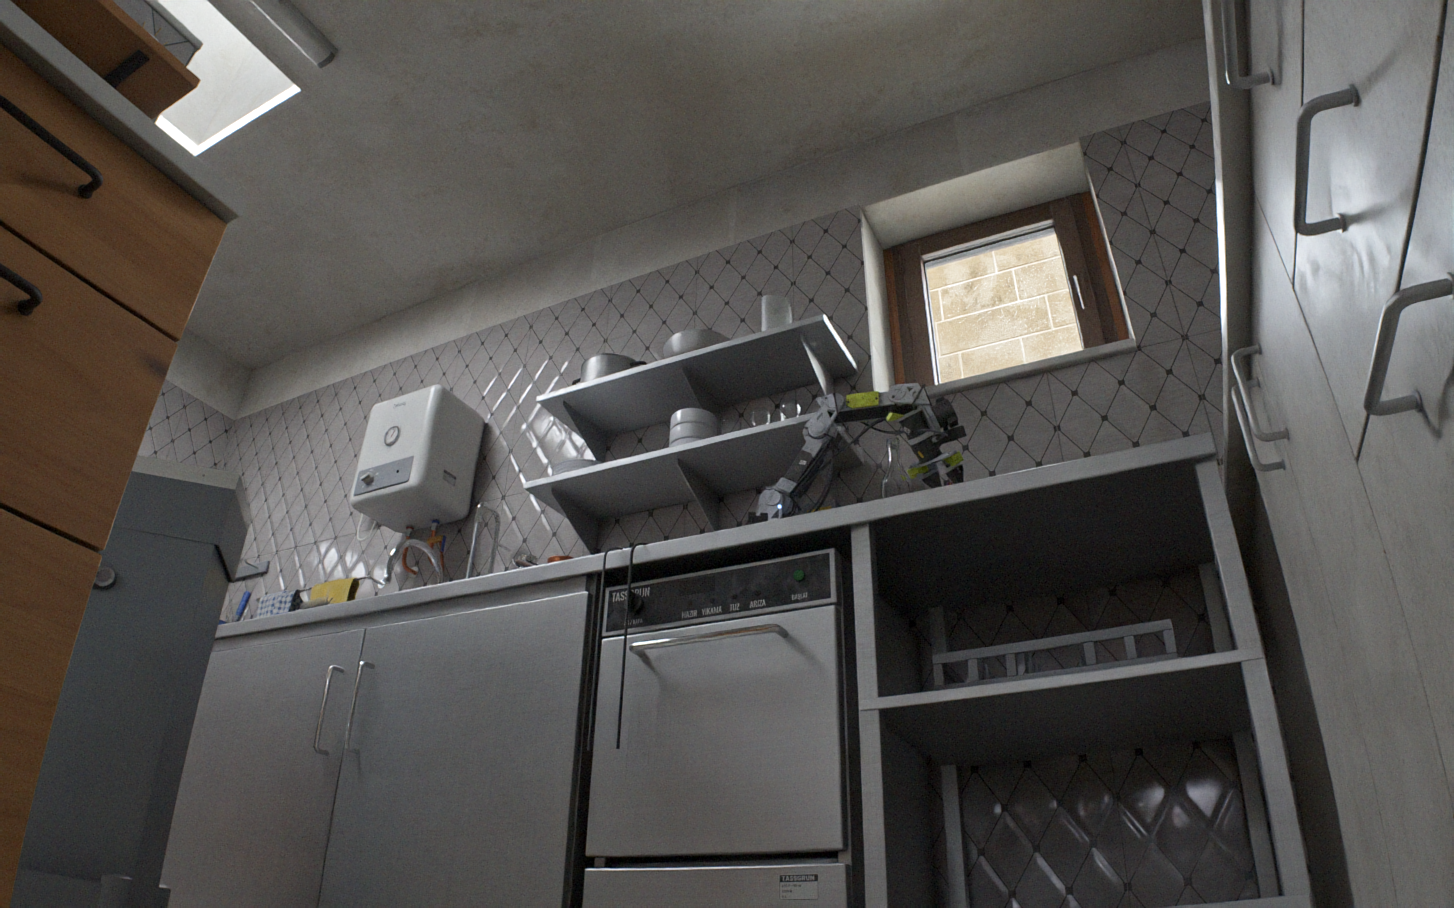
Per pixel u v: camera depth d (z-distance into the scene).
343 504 3.374
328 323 3.907
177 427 3.781
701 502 2.474
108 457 0.781
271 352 4.097
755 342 2.444
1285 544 1.198
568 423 2.821
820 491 2.443
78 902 1.424
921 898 1.722
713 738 1.587
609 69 2.762
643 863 1.574
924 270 2.937
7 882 0.610
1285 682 1.570
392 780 1.855
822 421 2.071
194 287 0.902
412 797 1.811
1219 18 0.741
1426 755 0.653
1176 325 2.189
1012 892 1.786
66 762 1.583
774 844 1.451
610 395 2.680
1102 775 1.813
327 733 2.005
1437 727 0.615
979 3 2.527
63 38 1.163
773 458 2.395
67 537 0.738
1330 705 1.053
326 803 1.911
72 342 0.765
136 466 1.891
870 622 1.558
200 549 1.868
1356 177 0.565
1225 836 1.654
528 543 2.840
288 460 3.691
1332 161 0.609
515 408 3.162
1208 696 1.429
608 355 2.726
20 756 0.649
